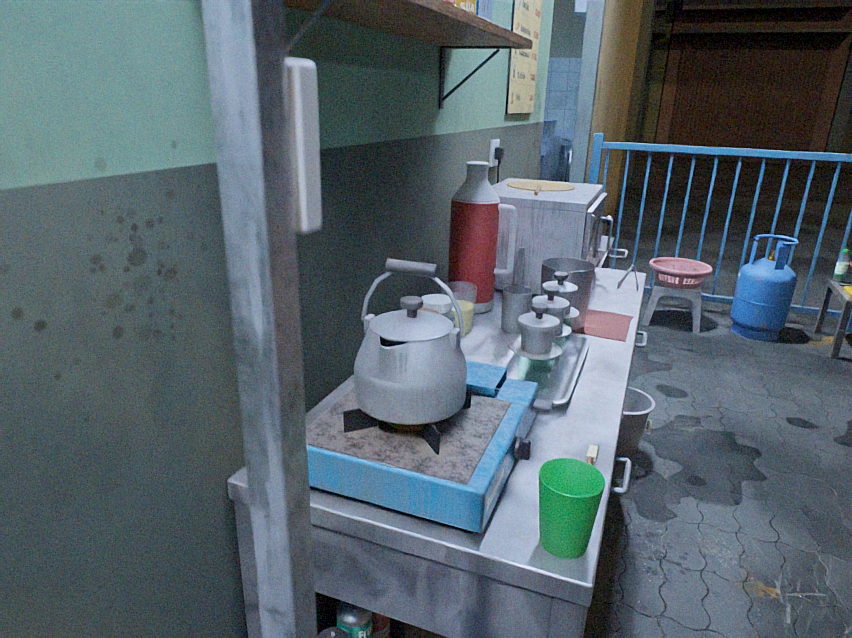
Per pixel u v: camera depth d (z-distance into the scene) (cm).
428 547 75.9
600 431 101.3
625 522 194.5
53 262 57.3
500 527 77.9
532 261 164.3
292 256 29.5
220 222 78.5
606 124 476.5
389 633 124.0
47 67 54.1
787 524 195.9
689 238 612.3
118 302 65.1
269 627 36.5
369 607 84.9
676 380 295.8
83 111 58.0
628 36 541.1
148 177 66.4
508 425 87.0
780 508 203.6
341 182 106.5
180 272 73.1
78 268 59.9
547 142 513.0
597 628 154.9
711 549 183.8
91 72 58.2
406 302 79.5
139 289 67.6
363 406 80.8
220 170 27.1
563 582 70.1
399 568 80.3
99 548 67.8
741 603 164.1
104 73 59.5
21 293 54.8
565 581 70.0
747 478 219.5
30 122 53.4
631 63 620.6
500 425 86.9
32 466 58.5
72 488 63.2
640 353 326.5
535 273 165.1
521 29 203.1
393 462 76.8
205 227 76.0
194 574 84.4
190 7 68.5
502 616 76.5
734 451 236.4
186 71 69.4
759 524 195.5
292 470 32.7
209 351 80.3
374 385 78.0
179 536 80.2
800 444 242.8
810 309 371.0
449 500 74.2
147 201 66.7
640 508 201.4
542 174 523.1
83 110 58.0
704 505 203.9
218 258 79.1
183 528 80.8
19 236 53.9
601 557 179.2
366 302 83.2
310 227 29.9
